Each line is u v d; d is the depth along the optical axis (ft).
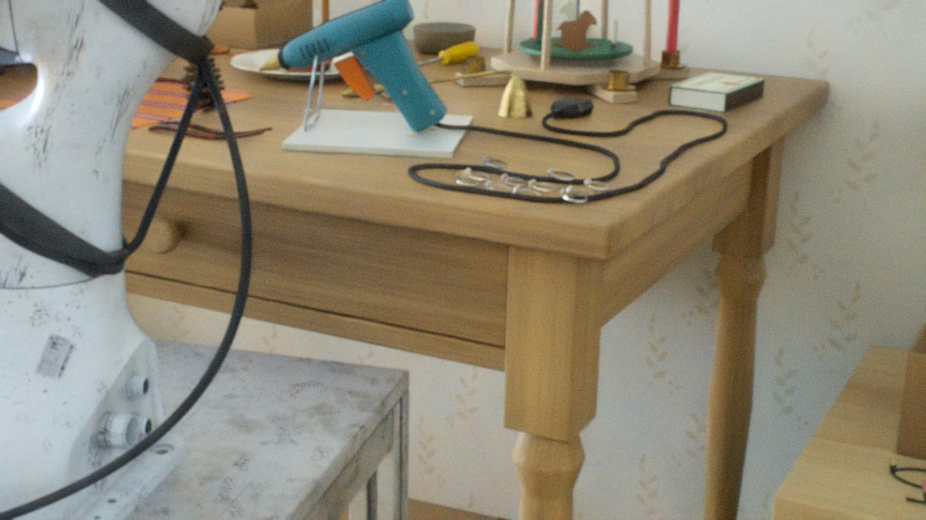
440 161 3.815
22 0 2.706
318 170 3.688
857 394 4.895
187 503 2.956
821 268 5.442
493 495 6.459
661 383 5.900
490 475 6.437
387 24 3.939
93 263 2.898
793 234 5.458
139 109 4.387
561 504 3.743
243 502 2.965
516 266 3.542
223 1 6.126
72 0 2.723
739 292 5.294
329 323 3.910
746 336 5.360
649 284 4.216
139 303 7.173
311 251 3.872
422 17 5.965
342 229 3.803
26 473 2.747
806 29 5.222
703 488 5.940
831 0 5.152
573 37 4.881
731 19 5.345
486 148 3.980
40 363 2.854
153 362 3.128
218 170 3.740
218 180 3.749
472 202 3.413
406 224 3.507
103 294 2.977
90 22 2.743
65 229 2.858
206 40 2.929
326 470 3.125
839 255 5.394
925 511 4.059
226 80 4.932
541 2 5.001
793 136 5.354
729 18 5.347
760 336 5.635
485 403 6.343
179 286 4.133
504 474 6.399
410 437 6.593
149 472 3.025
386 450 3.589
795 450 5.697
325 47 3.975
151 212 3.036
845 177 5.303
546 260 3.497
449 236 3.650
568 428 3.600
